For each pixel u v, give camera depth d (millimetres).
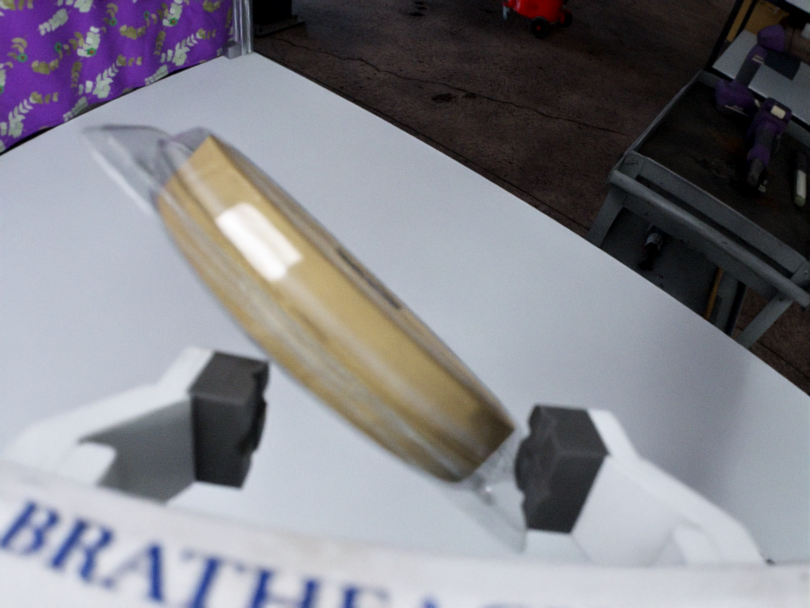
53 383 498
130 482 69
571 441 83
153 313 573
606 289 699
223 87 891
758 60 1121
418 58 2969
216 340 564
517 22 3639
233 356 89
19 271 579
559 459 81
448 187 786
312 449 503
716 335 677
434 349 130
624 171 981
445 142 2423
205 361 85
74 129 770
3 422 459
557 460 81
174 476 77
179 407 74
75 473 54
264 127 824
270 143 798
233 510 454
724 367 643
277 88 908
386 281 651
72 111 785
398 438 99
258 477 477
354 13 3315
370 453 509
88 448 58
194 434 79
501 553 463
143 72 852
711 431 577
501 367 595
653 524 72
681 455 552
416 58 2965
